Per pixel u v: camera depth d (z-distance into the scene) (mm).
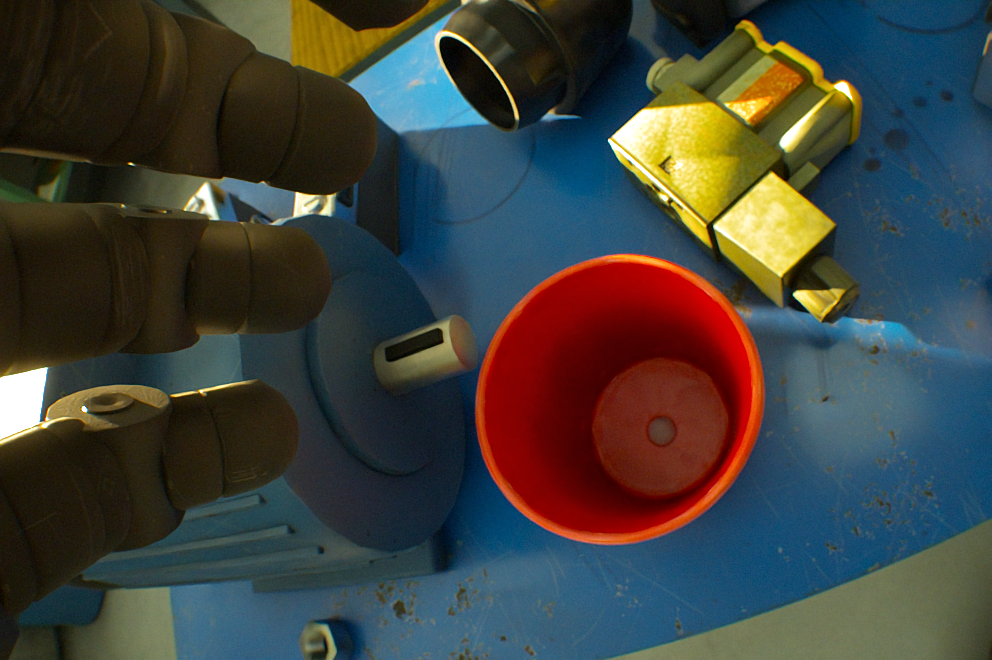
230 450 85
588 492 246
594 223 337
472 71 374
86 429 68
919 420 224
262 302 90
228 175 77
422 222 403
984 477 202
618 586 266
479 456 325
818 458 242
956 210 240
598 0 309
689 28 315
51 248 58
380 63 495
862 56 286
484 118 374
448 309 368
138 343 77
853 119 252
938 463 214
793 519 239
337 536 195
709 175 262
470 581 303
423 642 303
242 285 86
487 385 226
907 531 212
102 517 65
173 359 196
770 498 247
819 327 259
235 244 86
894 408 231
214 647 376
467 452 329
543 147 373
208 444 83
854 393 242
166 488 79
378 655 313
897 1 284
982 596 679
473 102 374
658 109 287
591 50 316
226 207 434
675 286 211
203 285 82
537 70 308
